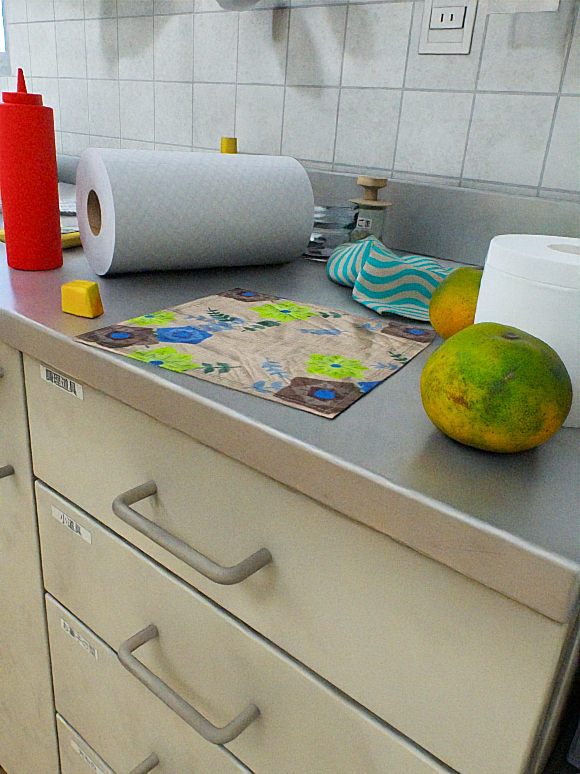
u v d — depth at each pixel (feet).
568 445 1.207
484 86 2.661
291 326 1.773
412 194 2.931
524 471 1.100
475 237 2.791
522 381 1.049
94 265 2.192
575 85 2.445
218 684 1.652
